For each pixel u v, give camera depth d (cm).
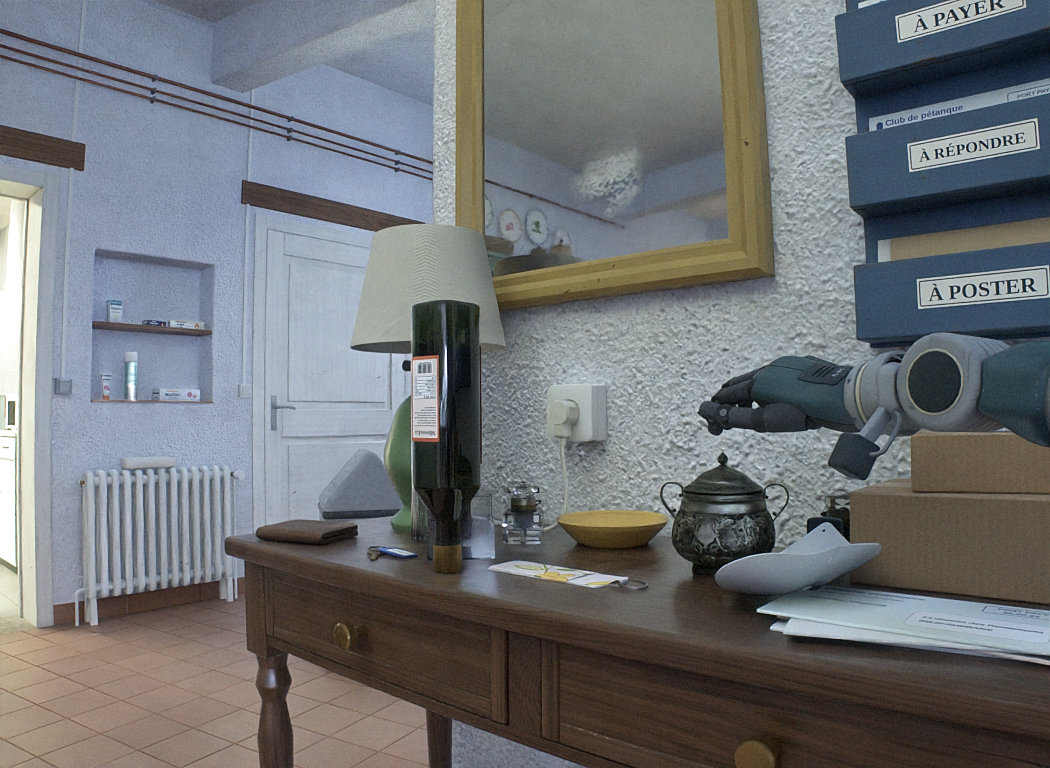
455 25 135.9
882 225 84.0
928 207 80.1
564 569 78.7
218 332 396.1
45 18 329.3
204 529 372.0
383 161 490.3
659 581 73.4
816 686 47.4
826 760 49.0
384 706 242.4
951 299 73.7
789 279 92.8
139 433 359.9
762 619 58.3
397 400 489.8
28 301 335.0
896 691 44.0
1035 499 57.9
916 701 43.1
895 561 65.8
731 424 64.7
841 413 56.9
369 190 480.4
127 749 201.5
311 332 441.9
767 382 62.3
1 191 330.0
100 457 344.3
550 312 118.5
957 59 75.0
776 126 94.3
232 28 388.4
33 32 325.2
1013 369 43.6
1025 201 73.8
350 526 101.4
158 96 372.6
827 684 46.9
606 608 63.6
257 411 411.0
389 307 104.1
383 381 482.5
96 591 329.6
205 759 198.0
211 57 396.4
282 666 100.3
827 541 70.2
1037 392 42.0
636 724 59.5
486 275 110.5
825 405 57.6
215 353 394.2
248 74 387.8
